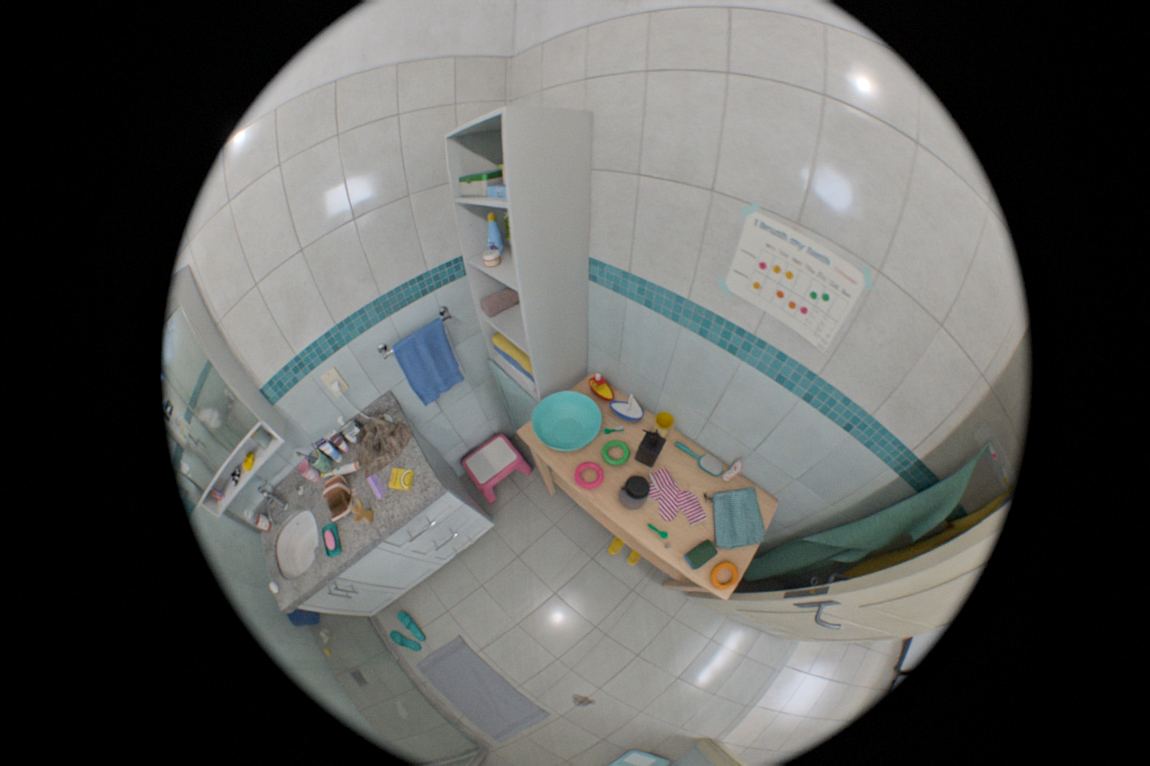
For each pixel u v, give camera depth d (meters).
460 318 1.050
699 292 0.653
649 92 0.385
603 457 0.919
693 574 0.636
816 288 0.419
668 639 0.899
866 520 0.459
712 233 0.535
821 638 0.441
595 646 0.884
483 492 1.360
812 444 0.597
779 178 0.351
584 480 0.872
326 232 0.435
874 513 0.461
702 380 0.806
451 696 0.484
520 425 1.571
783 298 0.492
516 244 0.620
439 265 0.847
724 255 0.546
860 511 0.509
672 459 0.932
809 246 0.387
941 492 0.201
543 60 0.430
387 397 0.892
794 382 0.571
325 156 0.288
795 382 0.568
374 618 0.712
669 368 0.883
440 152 0.582
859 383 0.423
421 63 0.286
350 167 0.381
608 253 0.791
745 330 0.613
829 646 0.554
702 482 0.864
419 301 0.854
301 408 0.564
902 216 0.191
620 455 0.942
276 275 0.339
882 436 0.402
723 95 0.299
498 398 1.509
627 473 0.894
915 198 0.146
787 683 0.466
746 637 0.824
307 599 0.279
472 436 1.483
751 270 0.515
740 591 1.057
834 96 0.147
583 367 1.212
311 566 0.370
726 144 0.378
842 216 0.299
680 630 0.933
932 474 0.264
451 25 0.219
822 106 0.183
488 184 0.615
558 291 0.837
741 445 0.816
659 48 0.277
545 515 1.440
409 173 0.552
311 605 0.314
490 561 1.199
